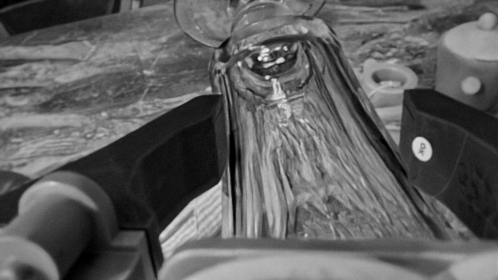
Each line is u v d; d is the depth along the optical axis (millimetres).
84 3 1127
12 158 430
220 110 145
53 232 66
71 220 70
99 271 73
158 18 646
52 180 73
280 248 54
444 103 126
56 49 596
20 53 594
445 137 115
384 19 592
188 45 577
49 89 520
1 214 87
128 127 454
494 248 51
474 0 616
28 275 64
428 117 119
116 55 571
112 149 113
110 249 77
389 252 52
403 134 140
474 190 106
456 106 123
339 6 632
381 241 54
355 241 54
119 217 83
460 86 406
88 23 651
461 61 388
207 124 131
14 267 62
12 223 66
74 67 555
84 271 73
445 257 50
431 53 519
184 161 127
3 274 61
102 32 625
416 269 51
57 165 417
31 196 74
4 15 1073
